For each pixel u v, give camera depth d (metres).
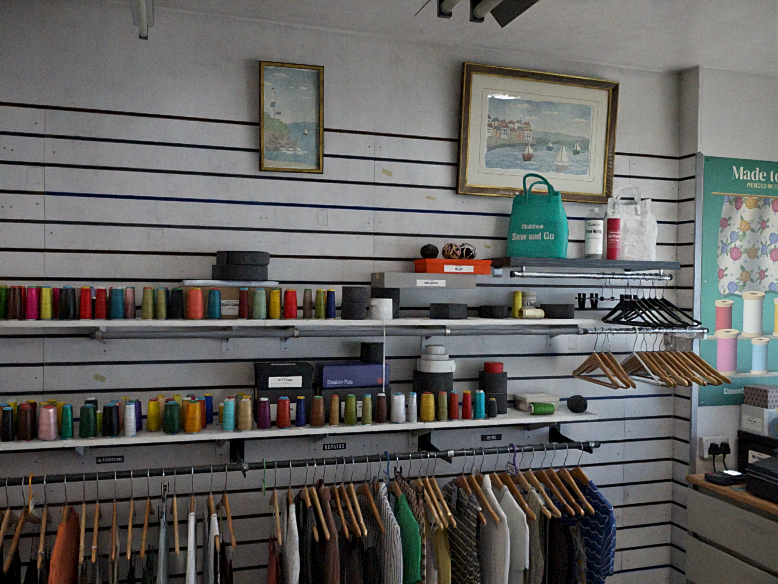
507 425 3.071
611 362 2.913
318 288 2.791
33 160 2.474
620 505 3.256
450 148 2.948
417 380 2.811
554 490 2.710
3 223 2.449
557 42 2.903
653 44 2.910
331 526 2.360
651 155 3.267
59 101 2.495
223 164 2.670
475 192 2.951
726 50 2.971
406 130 2.888
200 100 2.640
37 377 2.492
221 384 2.685
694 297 3.189
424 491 2.588
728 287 3.243
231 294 2.537
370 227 2.850
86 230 2.530
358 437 2.853
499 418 2.803
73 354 2.526
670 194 3.286
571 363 3.145
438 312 2.758
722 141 3.219
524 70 2.972
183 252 2.633
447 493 2.838
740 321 3.268
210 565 2.313
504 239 3.048
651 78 3.241
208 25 2.643
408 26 2.746
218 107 2.660
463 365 2.986
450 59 2.940
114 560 2.124
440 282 2.755
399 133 2.879
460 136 2.916
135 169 2.590
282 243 2.744
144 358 2.599
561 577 2.662
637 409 3.255
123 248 2.569
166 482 2.632
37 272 2.485
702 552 3.079
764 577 2.760
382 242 2.867
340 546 2.484
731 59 3.087
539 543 2.622
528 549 2.525
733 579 2.910
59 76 2.493
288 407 2.546
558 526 2.680
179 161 2.622
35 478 2.241
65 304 2.313
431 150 2.922
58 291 2.370
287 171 2.721
